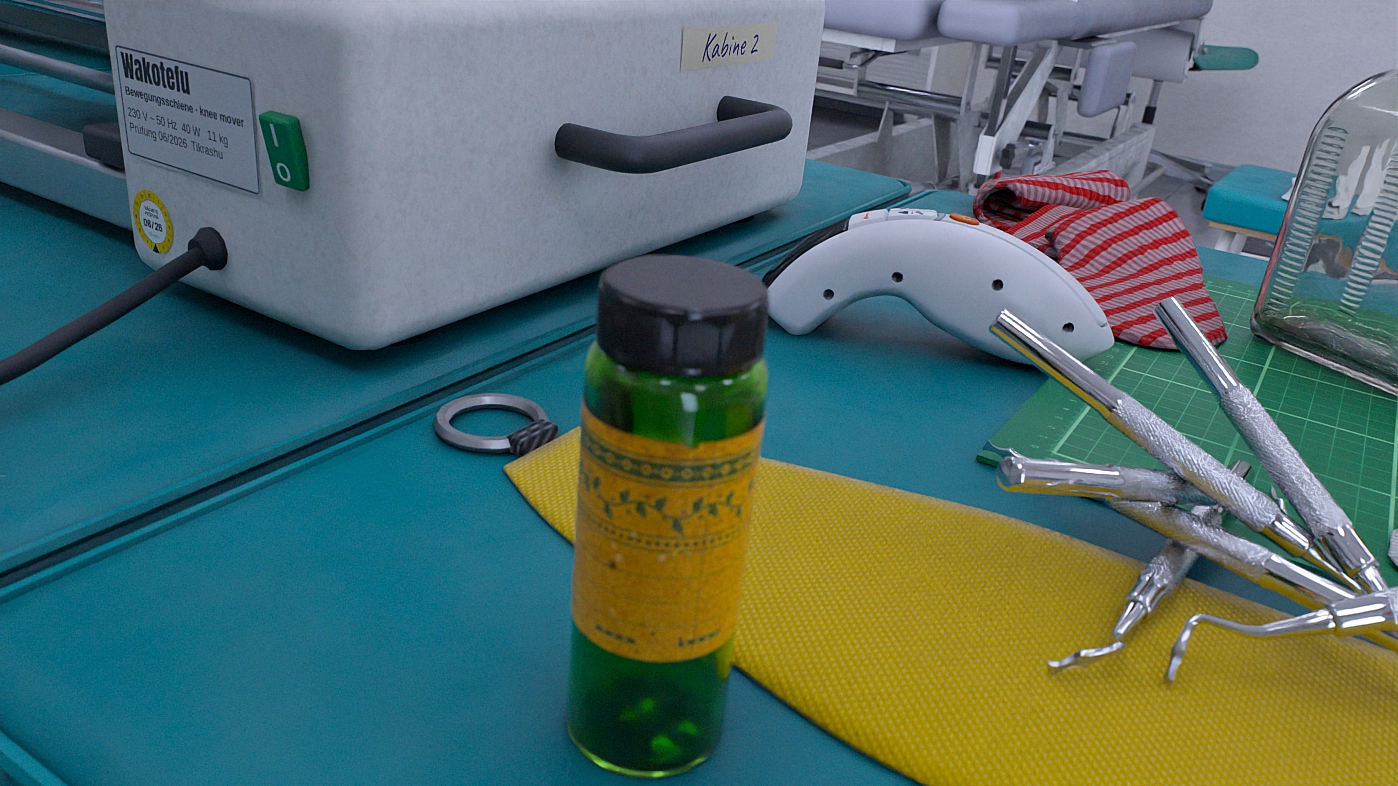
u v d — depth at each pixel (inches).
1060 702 9.71
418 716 8.86
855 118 184.56
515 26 14.84
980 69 176.26
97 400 13.29
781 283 17.37
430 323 15.24
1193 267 22.44
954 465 13.89
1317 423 16.03
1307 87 152.79
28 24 24.67
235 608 9.89
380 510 11.63
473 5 14.23
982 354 17.61
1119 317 19.04
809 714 9.23
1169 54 125.60
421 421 13.72
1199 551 11.35
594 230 17.84
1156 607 10.87
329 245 13.87
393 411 14.53
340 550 10.89
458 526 11.49
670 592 7.70
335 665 9.32
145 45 14.63
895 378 16.34
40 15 23.27
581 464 7.77
